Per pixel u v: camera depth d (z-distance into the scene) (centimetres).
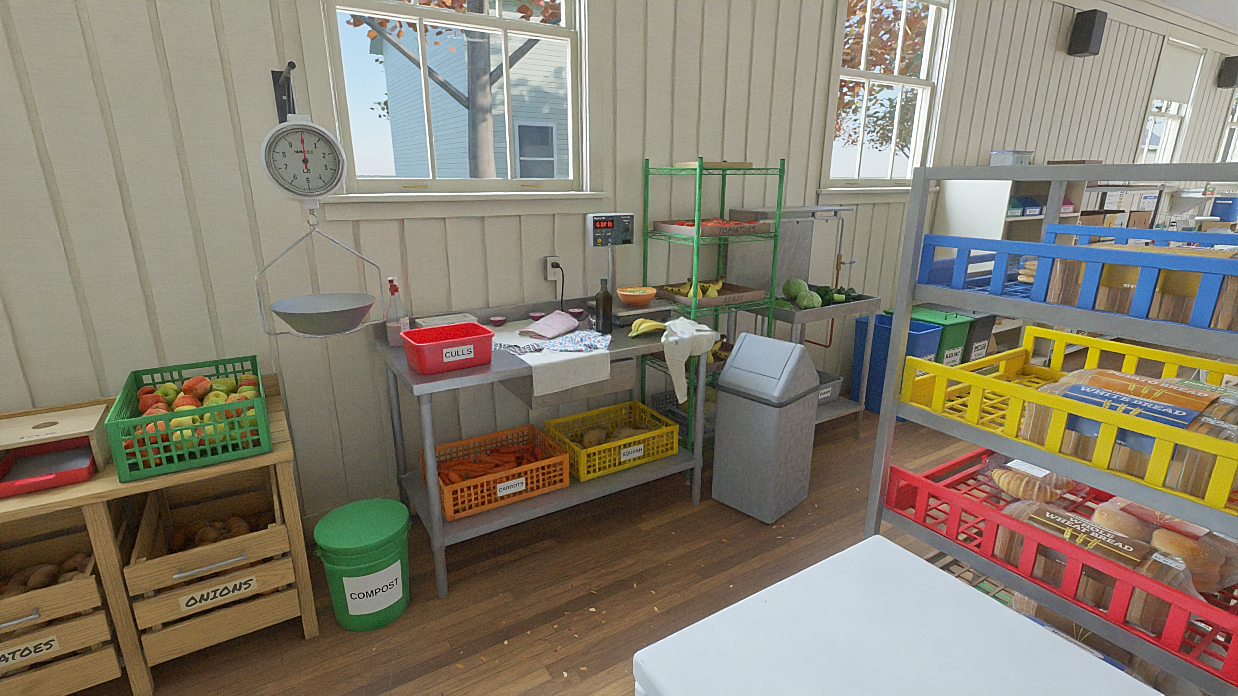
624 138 299.1
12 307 196.0
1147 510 121.2
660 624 217.0
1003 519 115.1
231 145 215.1
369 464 269.6
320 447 256.5
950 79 425.0
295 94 186.5
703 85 316.8
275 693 188.1
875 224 422.3
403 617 220.1
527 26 264.7
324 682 192.1
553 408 315.0
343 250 242.8
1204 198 683.3
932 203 453.8
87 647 177.2
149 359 217.4
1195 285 89.6
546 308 294.1
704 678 91.0
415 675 194.8
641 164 309.6
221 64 209.0
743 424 276.0
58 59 187.2
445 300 270.1
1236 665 89.7
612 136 296.8
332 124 228.6
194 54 203.9
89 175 197.1
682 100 312.0
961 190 435.7
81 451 188.4
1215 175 81.2
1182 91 650.6
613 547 261.6
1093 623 103.8
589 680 193.0
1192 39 622.3
